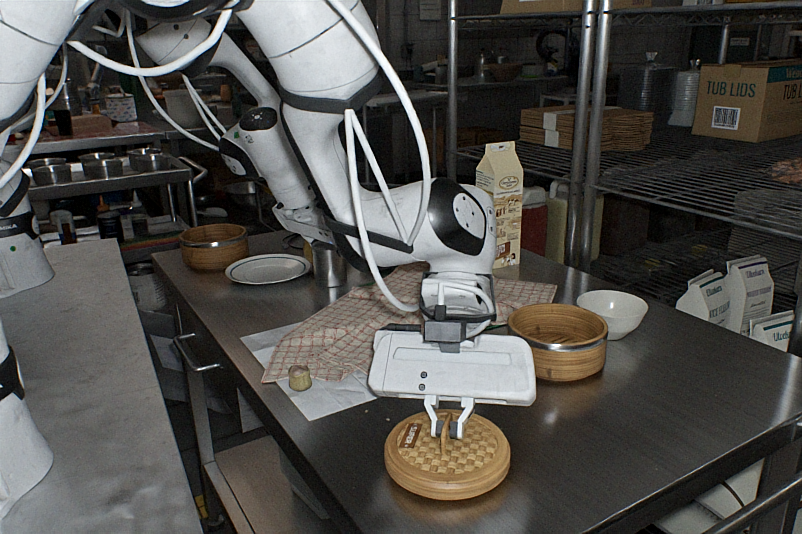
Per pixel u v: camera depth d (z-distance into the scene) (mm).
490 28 1724
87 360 959
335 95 639
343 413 878
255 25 606
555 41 6126
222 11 569
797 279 1715
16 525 638
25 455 687
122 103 3812
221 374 1203
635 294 1244
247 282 1306
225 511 1539
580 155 1362
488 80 5288
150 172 2437
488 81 5191
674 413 862
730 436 811
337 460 782
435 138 4110
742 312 1451
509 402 753
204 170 2559
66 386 889
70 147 3250
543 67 6141
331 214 785
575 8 1480
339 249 805
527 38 5943
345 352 1027
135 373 919
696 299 1350
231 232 1532
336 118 676
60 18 555
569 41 4968
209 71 8467
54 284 1255
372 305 1210
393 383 772
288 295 1274
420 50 5397
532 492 721
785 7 956
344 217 784
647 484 730
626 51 6656
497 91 5939
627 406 880
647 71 1880
